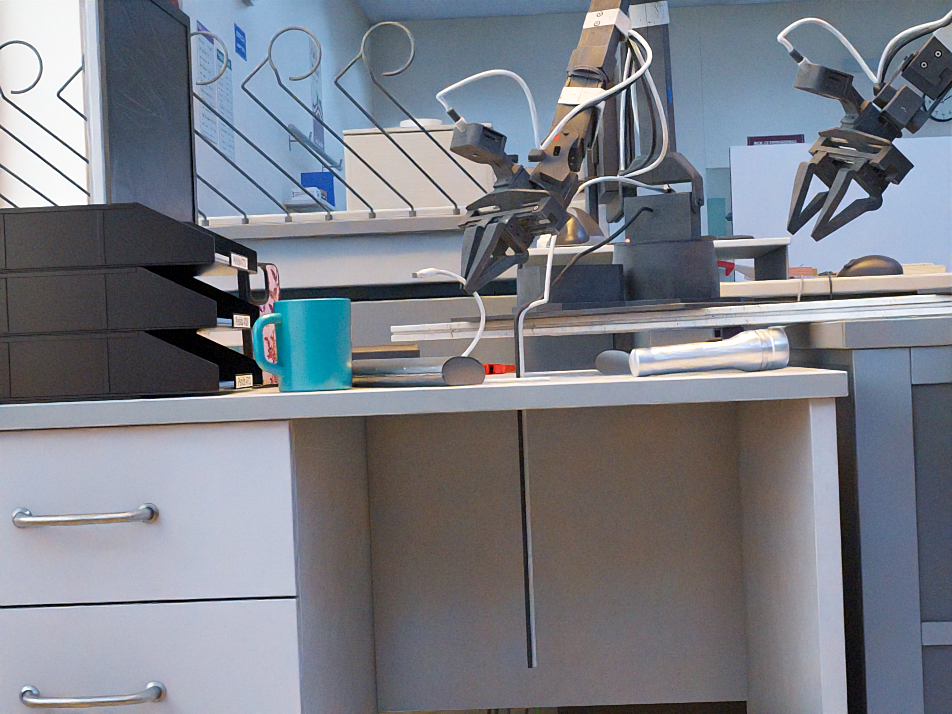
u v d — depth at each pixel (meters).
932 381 1.744
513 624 2.305
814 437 1.632
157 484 1.661
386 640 2.313
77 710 1.667
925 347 1.744
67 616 1.666
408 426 2.309
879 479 1.748
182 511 1.660
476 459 2.305
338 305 1.681
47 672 1.668
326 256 3.294
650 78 1.930
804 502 1.695
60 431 1.665
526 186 1.790
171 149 2.201
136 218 1.653
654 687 2.297
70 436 1.665
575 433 2.299
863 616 1.751
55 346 1.657
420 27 12.388
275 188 7.732
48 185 4.541
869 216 7.116
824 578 1.633
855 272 2.799
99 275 1.653
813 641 1.673
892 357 1.746
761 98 12.282
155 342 1.652
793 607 1.806
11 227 1.657
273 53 7.834
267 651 1.658
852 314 1.671
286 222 3.270
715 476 2.291
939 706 1.753
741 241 2.761
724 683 2.293
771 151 7.135
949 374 1.743
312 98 9.076
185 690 1.662
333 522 1.944
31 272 1.656
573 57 1.905
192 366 1.651
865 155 1.702
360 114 11.527
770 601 2.001
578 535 2.300
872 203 1.703
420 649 2.311
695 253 2.006
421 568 2.310
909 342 1.740
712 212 15.166
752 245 2.761
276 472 1.656
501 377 2.034
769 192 7.137
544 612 2.303
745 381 1.619
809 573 1.681
